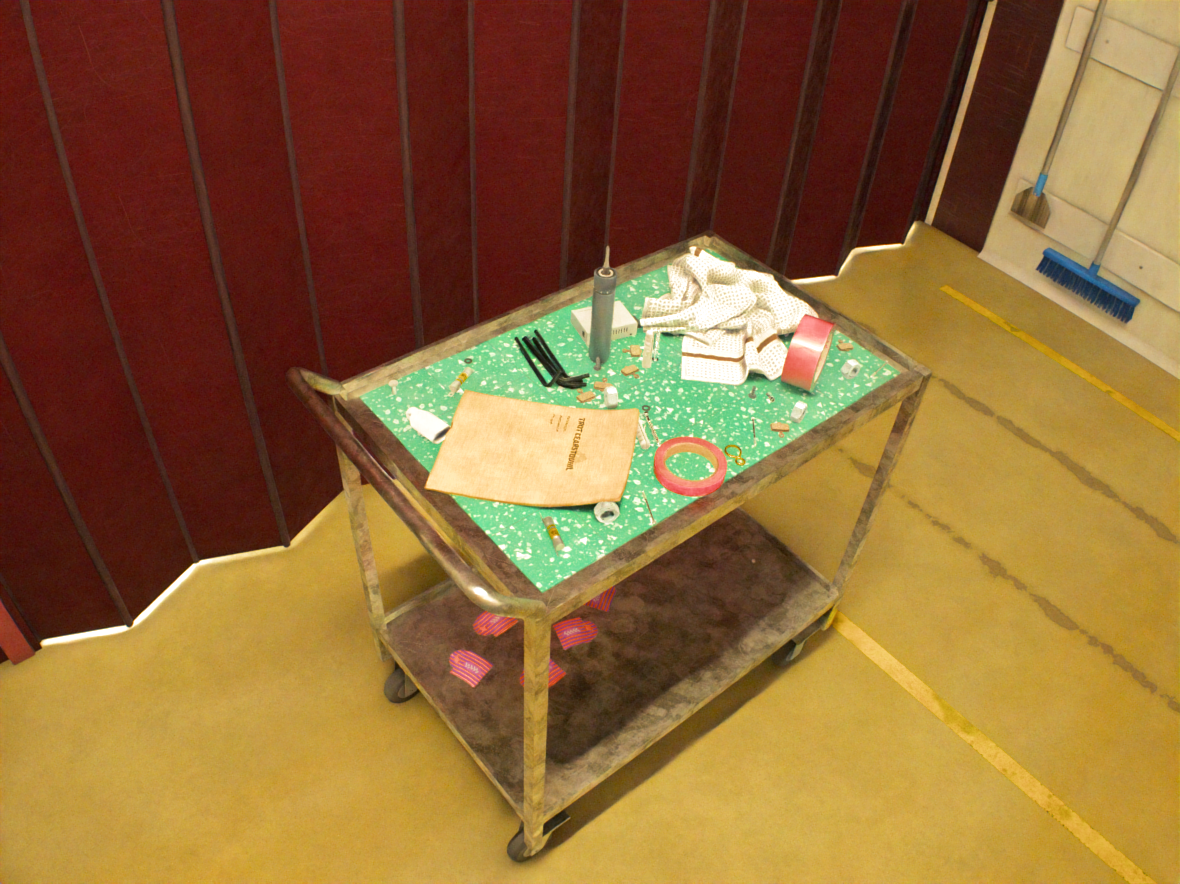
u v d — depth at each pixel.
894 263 3.471
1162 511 2.570
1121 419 2.876
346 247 1.948
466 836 1.784
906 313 3.225
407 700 1.994
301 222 1.867
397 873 1.716
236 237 1.718
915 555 2.397
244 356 1.875
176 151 1.521
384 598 2.201
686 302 1.582
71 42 1.326
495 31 1.877
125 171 1.512
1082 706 2.068
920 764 1.950
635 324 1.564
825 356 1.505
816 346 1.416
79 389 1.690
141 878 1.648
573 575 1.201
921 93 3.085
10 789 1.743
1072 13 2.842
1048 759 1.962
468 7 1.817
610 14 2.039
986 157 3.371
